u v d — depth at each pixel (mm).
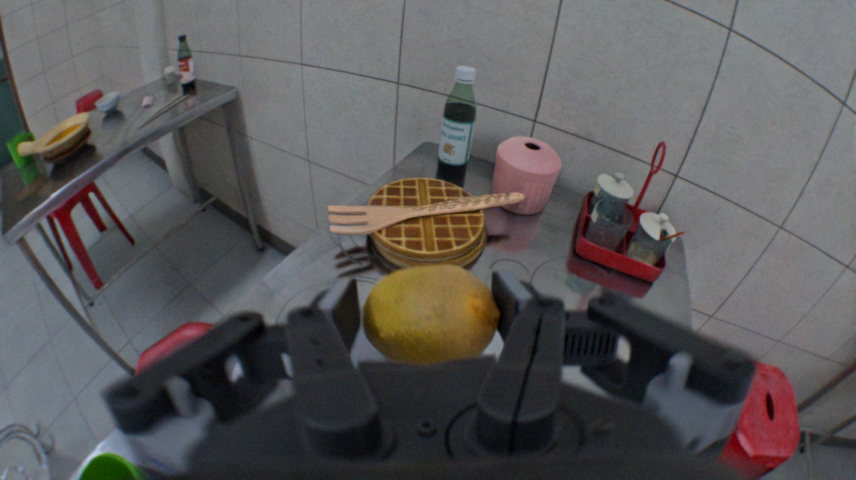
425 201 534
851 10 195
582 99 577
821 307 454
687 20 407
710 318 656
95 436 542
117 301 1005
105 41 1515
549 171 537
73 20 1338
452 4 585
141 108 836
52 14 1118
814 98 324
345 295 117
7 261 854
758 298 559
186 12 923
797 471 534
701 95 459
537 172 532
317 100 861
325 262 459
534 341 65
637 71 500
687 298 456
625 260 477
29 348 619
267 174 1153
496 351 379
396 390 59
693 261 616
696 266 618
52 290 481
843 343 428
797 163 396
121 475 135
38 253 1005
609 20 477
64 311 847
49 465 239
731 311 614
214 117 1150
